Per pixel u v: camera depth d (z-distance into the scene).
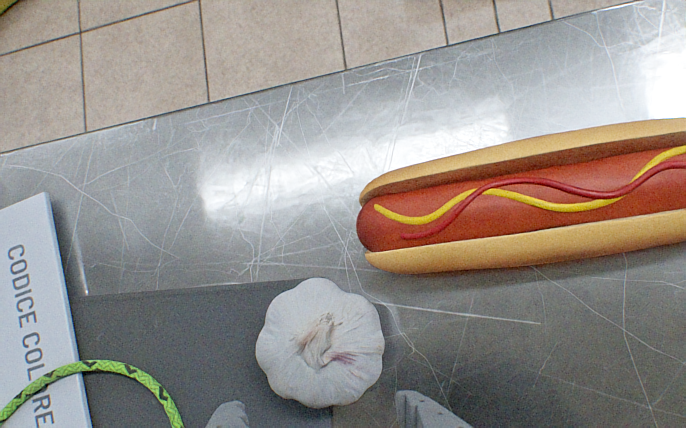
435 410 0.169
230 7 1.330
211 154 0.295
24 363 0.295
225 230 0.288
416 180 0.239
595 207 0.219
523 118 0.260
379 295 0.265
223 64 1.315
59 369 0.283
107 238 0.304
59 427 0.285
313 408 0.262
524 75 0.262
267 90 0.292
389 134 0.274
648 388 0.234
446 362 0.254
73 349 0.289
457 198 0.231
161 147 0.303
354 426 0.260
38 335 0.295
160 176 0.301
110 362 0.283
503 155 0.229
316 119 0.284
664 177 0.213
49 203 0.307
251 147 0.290
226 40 1.321
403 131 0.272
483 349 0.251
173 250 0.293
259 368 0.271
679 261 0.237
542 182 0.223
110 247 0.302
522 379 0.246
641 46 0.251
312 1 1.281
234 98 0.296
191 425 0.275
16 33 1.471
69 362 0.288
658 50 0.249
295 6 1.290
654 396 0.233
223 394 0.274
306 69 1.263
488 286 0.254
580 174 0.222
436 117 0.269
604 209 0.219
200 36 1.339
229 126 0.295
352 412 0.261
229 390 0.273
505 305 0.251
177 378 0.280
